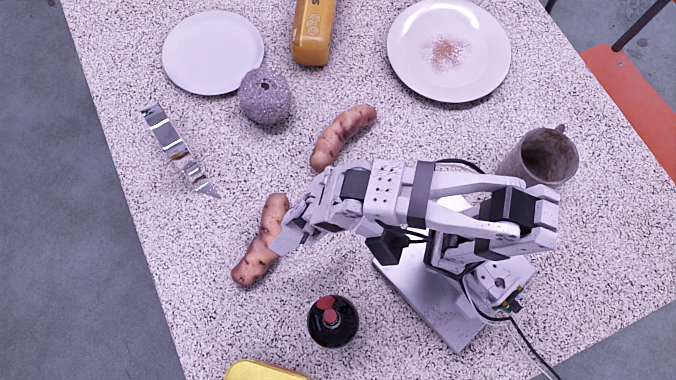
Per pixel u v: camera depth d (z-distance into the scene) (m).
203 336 0.584
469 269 0.517
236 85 0.695
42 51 1.582
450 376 0.576
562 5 1.704
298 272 0.614
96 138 1.478
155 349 1.272
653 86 1.596
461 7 0.747
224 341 0.583
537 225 0.370
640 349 1.304
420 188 0.391
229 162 0.664
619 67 1.079
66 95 1.527
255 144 0.674
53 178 1.430
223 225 0.633
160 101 0.694
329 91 0.707
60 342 1.272
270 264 0.617
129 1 0.754
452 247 0.478
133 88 0.700
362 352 0.583
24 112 1.503
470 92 0.696
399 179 0.394
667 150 1.012
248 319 0.592
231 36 0.728
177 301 0.598
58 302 1.307
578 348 0.591
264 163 0.665
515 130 0.693
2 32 1.603
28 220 1.384
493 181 0.381
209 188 0.650
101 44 0.725
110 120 0.682
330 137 0.637
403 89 0.712
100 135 1.482
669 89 1.594
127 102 0.692
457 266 0.496
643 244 0.639
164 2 0.755
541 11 0.768
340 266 0.618
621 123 0.701
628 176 0.672
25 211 1.393
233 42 0.724
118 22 0.740
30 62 1.566
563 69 0.731
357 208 0.405
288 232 0.493
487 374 0.578
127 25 0.738
